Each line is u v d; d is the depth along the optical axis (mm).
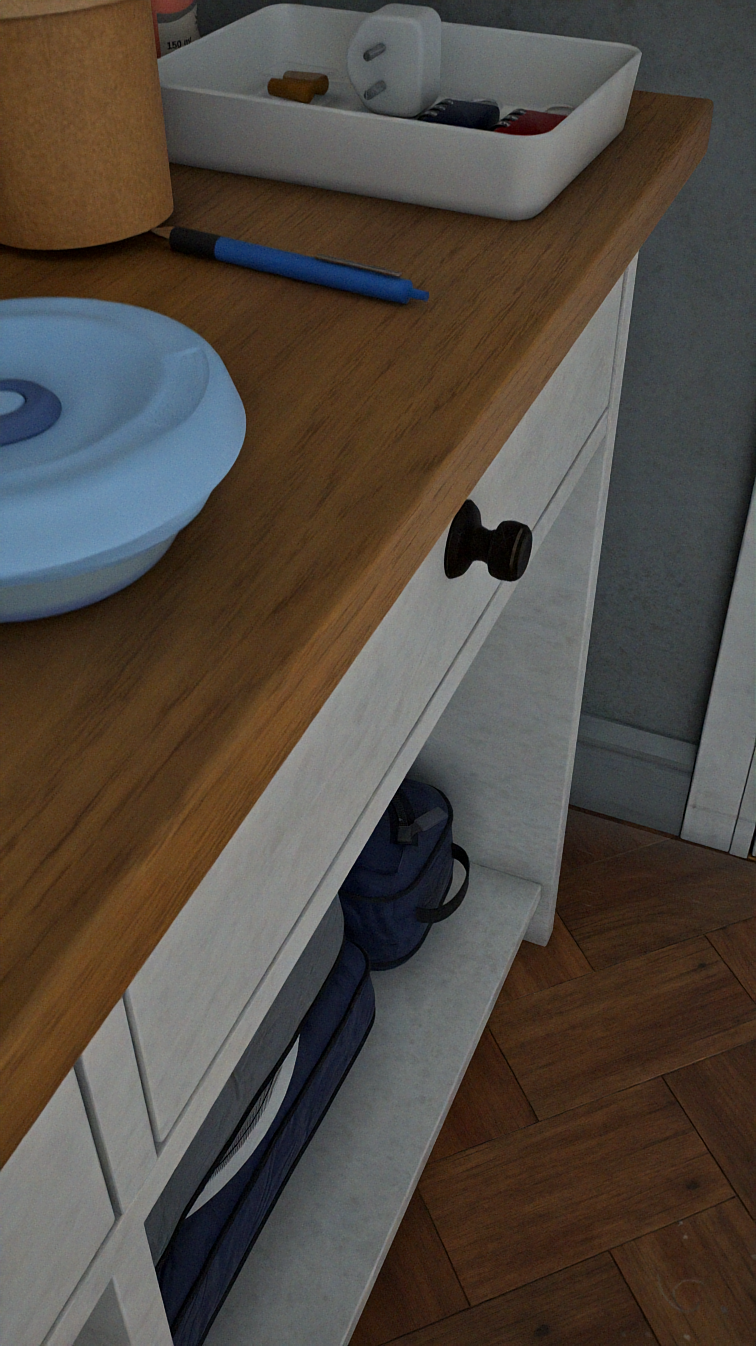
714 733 1204
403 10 677
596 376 783
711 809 1261
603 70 688
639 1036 1128
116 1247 431
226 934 452
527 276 554
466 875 1058
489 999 1056
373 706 541
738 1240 991
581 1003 1154
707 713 1193
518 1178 1030
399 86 689
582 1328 942
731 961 1189
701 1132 1059
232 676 355
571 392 732
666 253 971
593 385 781
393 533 411
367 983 988
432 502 438
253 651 363
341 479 431
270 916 489
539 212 603
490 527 643
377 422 460
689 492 1084
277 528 410
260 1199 874
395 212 609
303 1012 883
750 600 1102
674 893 1250
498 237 586
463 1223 1002
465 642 660
